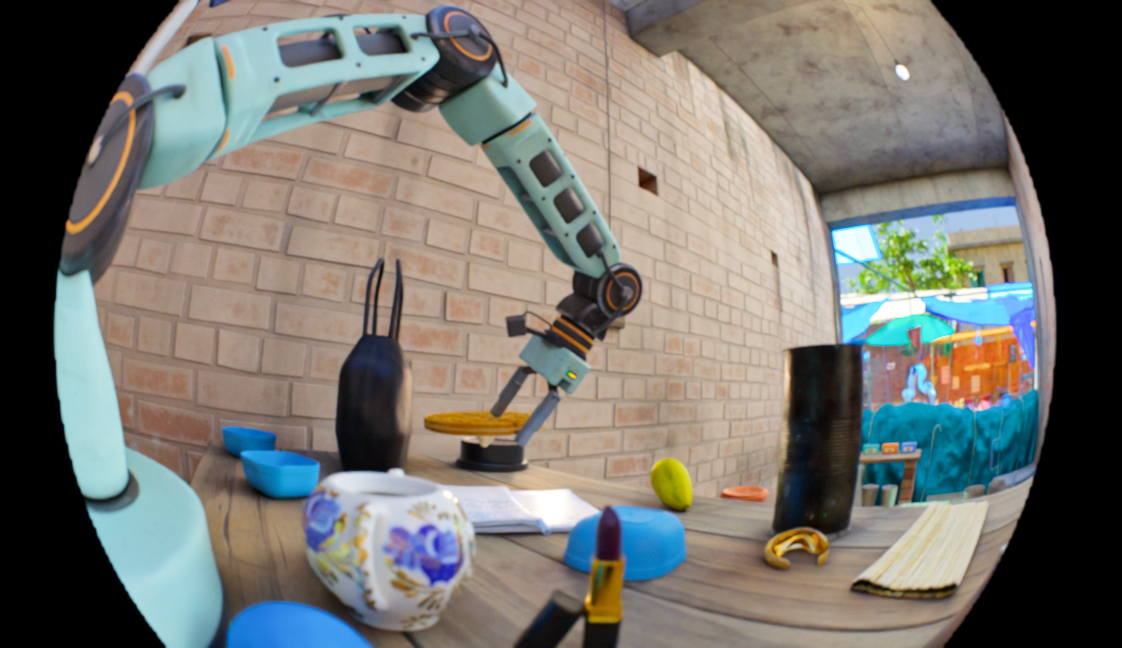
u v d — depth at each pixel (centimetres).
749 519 47.5
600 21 166.5
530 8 139.6
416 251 107.6
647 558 32.0
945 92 141.2
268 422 80.2
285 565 25.1
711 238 198.2
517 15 134.9
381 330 100.2
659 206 173.5
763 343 226.2
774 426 230.9
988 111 110.7
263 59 19.4
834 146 272.2
